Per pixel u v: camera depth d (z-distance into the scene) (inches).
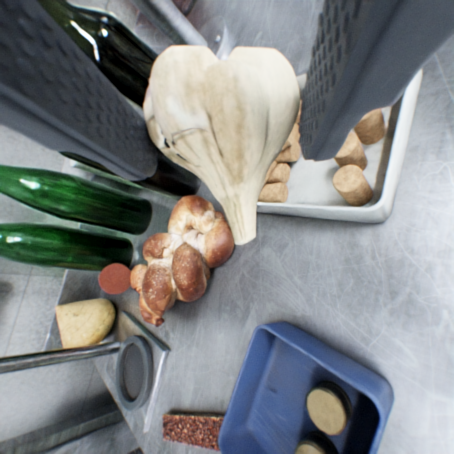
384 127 8.28
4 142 18.37
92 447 21.23
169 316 15.32
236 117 2.69
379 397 5.97
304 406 8.55
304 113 3.05
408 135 7.98
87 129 2.43
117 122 2.96
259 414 9.65
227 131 2.76
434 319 6.79
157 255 13.02
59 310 18.26
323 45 2.09
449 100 7.64
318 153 3.06
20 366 13.64
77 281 22.22
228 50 17.16
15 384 21.01
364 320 7.94
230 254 12.25
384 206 7.01
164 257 13.18
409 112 7.50
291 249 10.38
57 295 22.26
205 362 12.39
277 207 9.53
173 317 15.02
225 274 12.74
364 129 8.03
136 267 15.04
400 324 7.27
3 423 20.83
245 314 11.31
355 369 7.05
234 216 3.61
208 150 3.07
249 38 15.71
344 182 7.53
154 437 13.85
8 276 19.61
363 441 7.22
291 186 10.92
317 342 8.29
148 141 3.78
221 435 8.66
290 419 8.78
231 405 8.64
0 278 19.28
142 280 14.42
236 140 2.81
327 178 9.79
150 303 12.89
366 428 7.23
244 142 2.84
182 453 12.15
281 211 10.10
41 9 2.03
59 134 2.30
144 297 13.03
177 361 13.89
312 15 12.36
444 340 6.57
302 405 8.60
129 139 3.23
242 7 17.05
